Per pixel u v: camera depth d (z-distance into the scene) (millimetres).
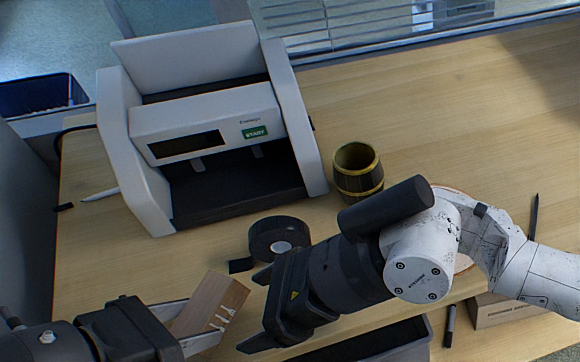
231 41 781
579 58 1084
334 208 811
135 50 738
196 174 800
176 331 604
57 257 732
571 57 1084
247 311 697
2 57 2383
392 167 870
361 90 985
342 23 2689
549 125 953
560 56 1085
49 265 861
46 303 818
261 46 790
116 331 524
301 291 535
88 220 773
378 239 501
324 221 794
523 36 1121
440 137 919
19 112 1845
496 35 1118
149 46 741
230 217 777
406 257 446
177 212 763
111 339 513
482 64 1054
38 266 829
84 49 2449
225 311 629
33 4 2646
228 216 774
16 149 873
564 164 895
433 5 1404
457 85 1009
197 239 763
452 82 1014
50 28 2533
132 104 737
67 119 897
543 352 1414
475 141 918
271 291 559
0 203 782
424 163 879
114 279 716
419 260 447
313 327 560
